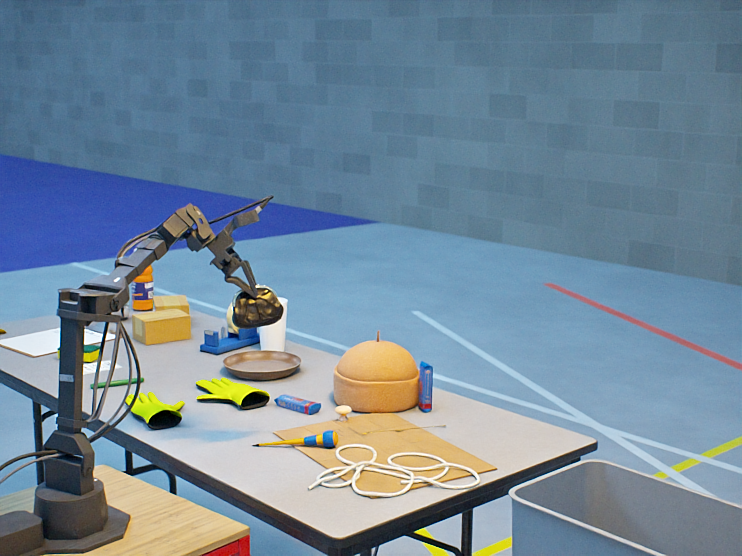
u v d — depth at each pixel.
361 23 10.000
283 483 2.151
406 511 2.027
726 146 7.485
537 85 8.609
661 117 7.828
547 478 2.146
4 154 15.957
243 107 11.502
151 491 2.229
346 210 10.503
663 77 7.773
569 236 8.575
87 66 13.818
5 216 10.270
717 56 7.445
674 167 7.804
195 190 12.244
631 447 4.460
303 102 10.763
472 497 2.135
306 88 10.701
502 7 8.764
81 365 1.998
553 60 8.462
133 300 3.533
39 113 14.964
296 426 2.475
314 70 10.576
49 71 14.587
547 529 1.998
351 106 10.252
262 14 11.056
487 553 3.512
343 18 10.171
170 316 3.176
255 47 11.213
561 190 8.573
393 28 9.704
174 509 2.144
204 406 2.606
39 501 1.992
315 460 2.264
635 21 7.880
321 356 3.036
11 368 2.896
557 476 2.168
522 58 8.683
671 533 2.126
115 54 13.275
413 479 2.141
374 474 2.190
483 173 9.149
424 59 9.475
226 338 3.136
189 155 12.378
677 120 7.736
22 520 1.960
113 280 2.061
